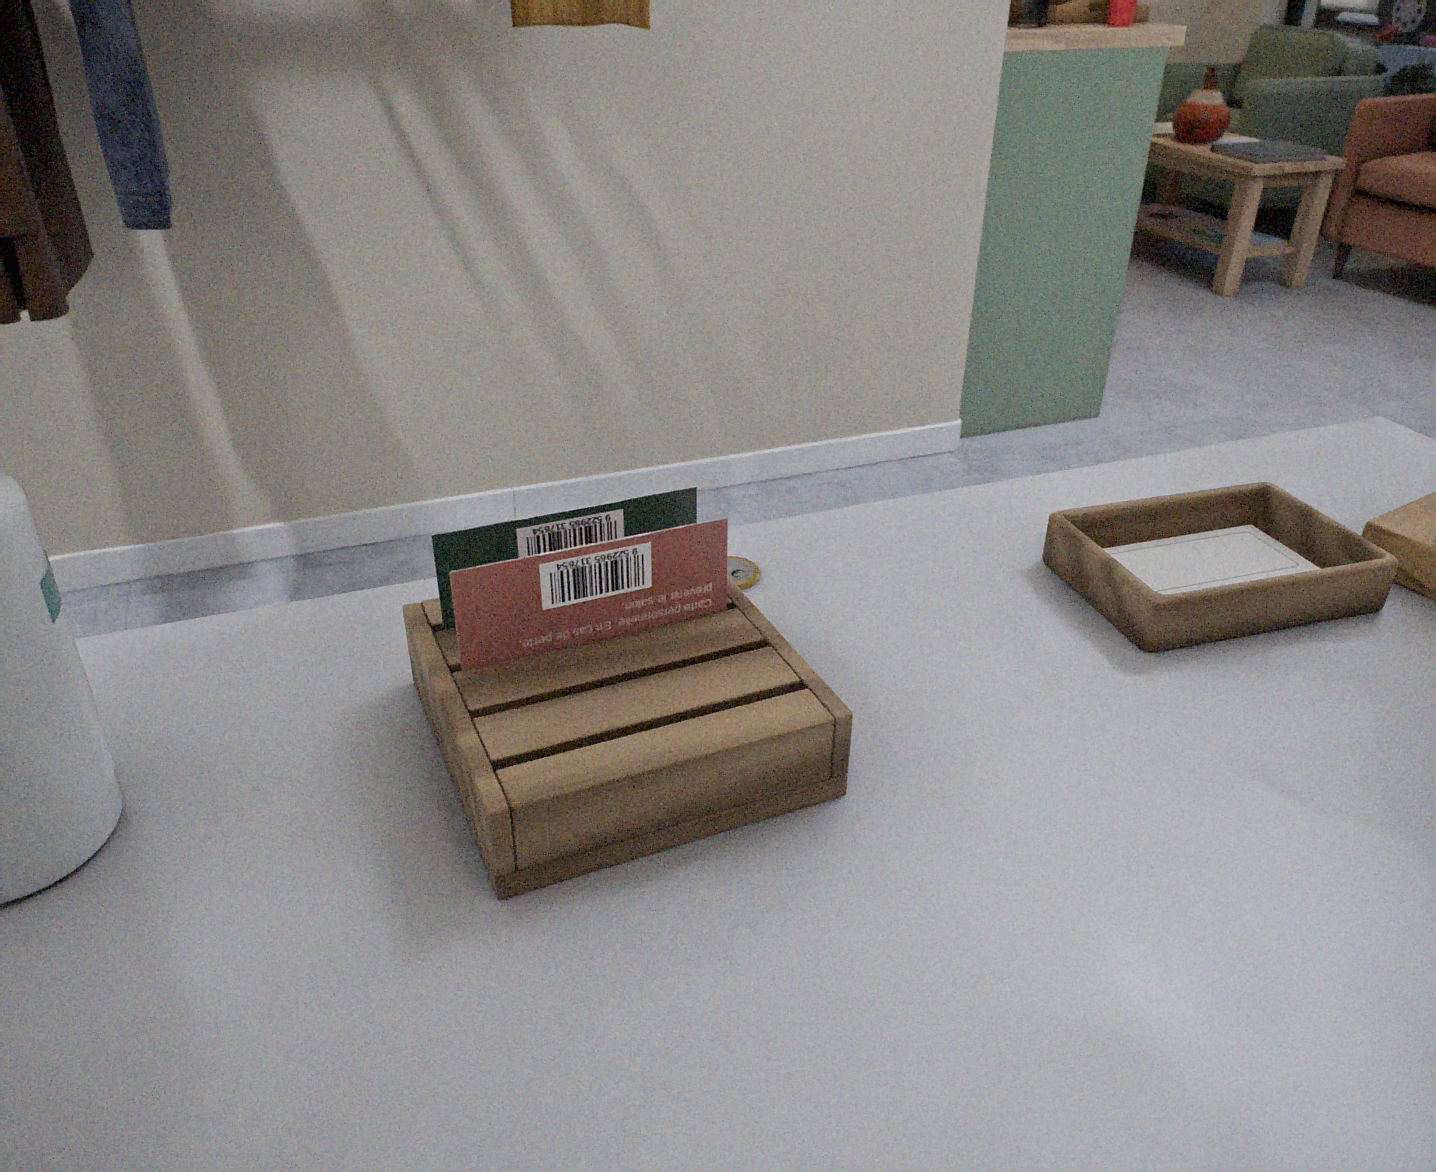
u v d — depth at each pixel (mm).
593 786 295
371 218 2060
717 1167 237
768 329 2455
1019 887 306
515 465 2391
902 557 462
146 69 1704
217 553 2237
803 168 2313
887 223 2439
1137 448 2811
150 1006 270
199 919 293
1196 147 3981
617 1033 265
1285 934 293
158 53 1828
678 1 2076
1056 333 2805
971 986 278
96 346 1995
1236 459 549
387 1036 264
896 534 478
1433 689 387
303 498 2259
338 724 363
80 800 302
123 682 381
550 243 2198
